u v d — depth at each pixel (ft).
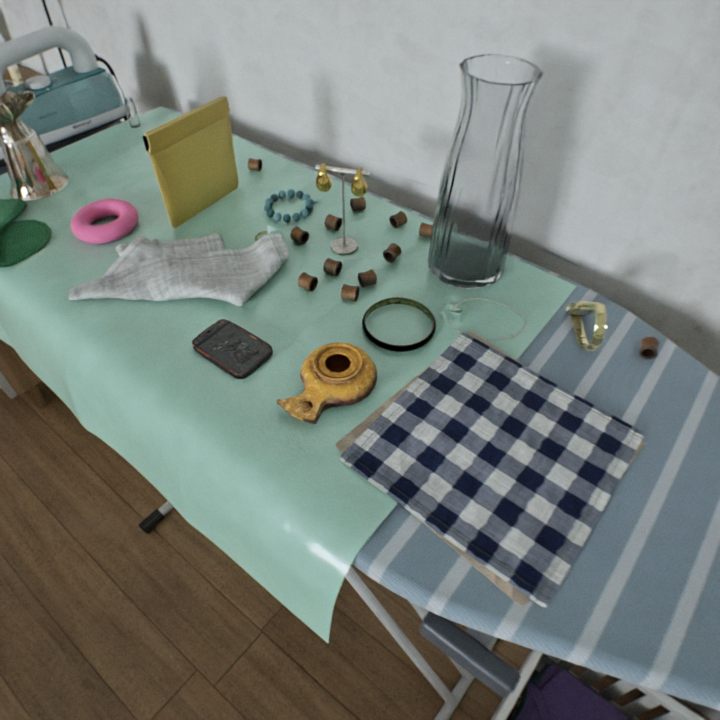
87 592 3.943
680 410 1.519
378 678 3.601
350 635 3.784
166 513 4.343
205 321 1.730
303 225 2.085
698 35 1.378
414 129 2.137
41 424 4.942
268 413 1.491
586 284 2.057
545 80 1.707
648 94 1.542
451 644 1.230
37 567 4.056
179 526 4.310
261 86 2.526
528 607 1.161
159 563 4.105
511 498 1.327
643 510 1.314
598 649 1.102
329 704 3.492
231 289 1.746
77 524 4.300
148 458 1.645
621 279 1.951
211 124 1.980
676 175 1.624
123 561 4.108
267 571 1.463
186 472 1.499
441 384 1.557
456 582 1.197
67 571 4.043
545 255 2.099
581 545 1.247
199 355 1.633
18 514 4.343
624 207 1.789
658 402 1.538
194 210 2.098
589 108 1.673
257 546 1.420
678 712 2.904
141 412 1.559
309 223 2.094
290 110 2.501
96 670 3.592
